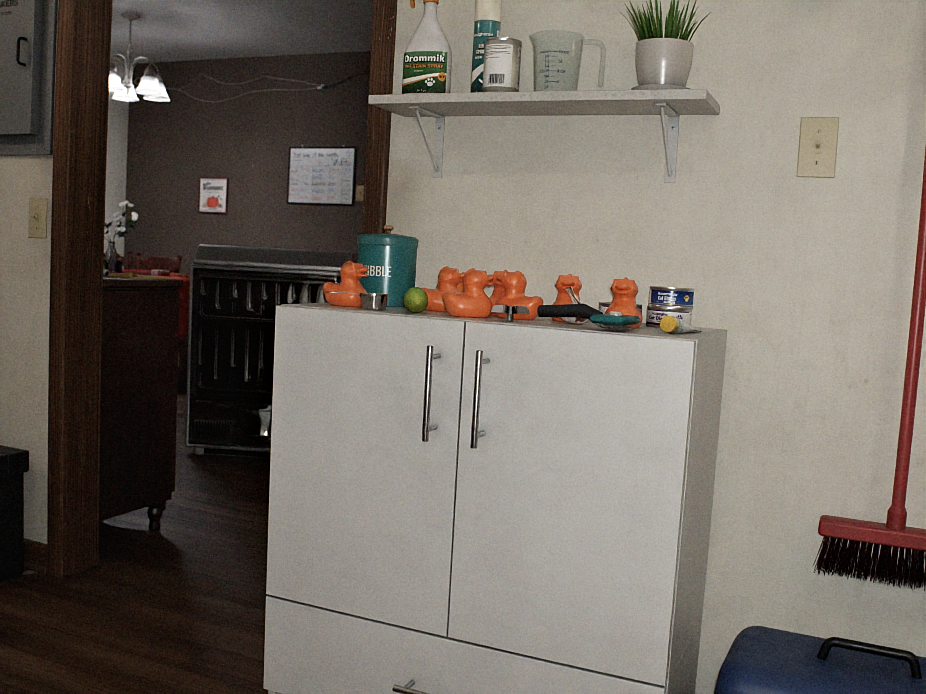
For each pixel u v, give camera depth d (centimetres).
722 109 180.0
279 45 657.9
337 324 171.3
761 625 182.8
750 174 178.6
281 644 181.0
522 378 157.4
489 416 160.2
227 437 422.7
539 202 196.2
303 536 177.3
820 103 172.7
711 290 183.0
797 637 169.4
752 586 183.1
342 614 175.0
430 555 166.5
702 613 184.6
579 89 191.2
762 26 176.0
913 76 165.9
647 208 187.1
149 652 214.6
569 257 194.3
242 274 416.5
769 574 181.6
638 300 189.0
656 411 148.5
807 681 151.5
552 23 192.7
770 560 181.4
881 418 171.7
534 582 158.7
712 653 187.1
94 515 268.4
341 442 172.5
